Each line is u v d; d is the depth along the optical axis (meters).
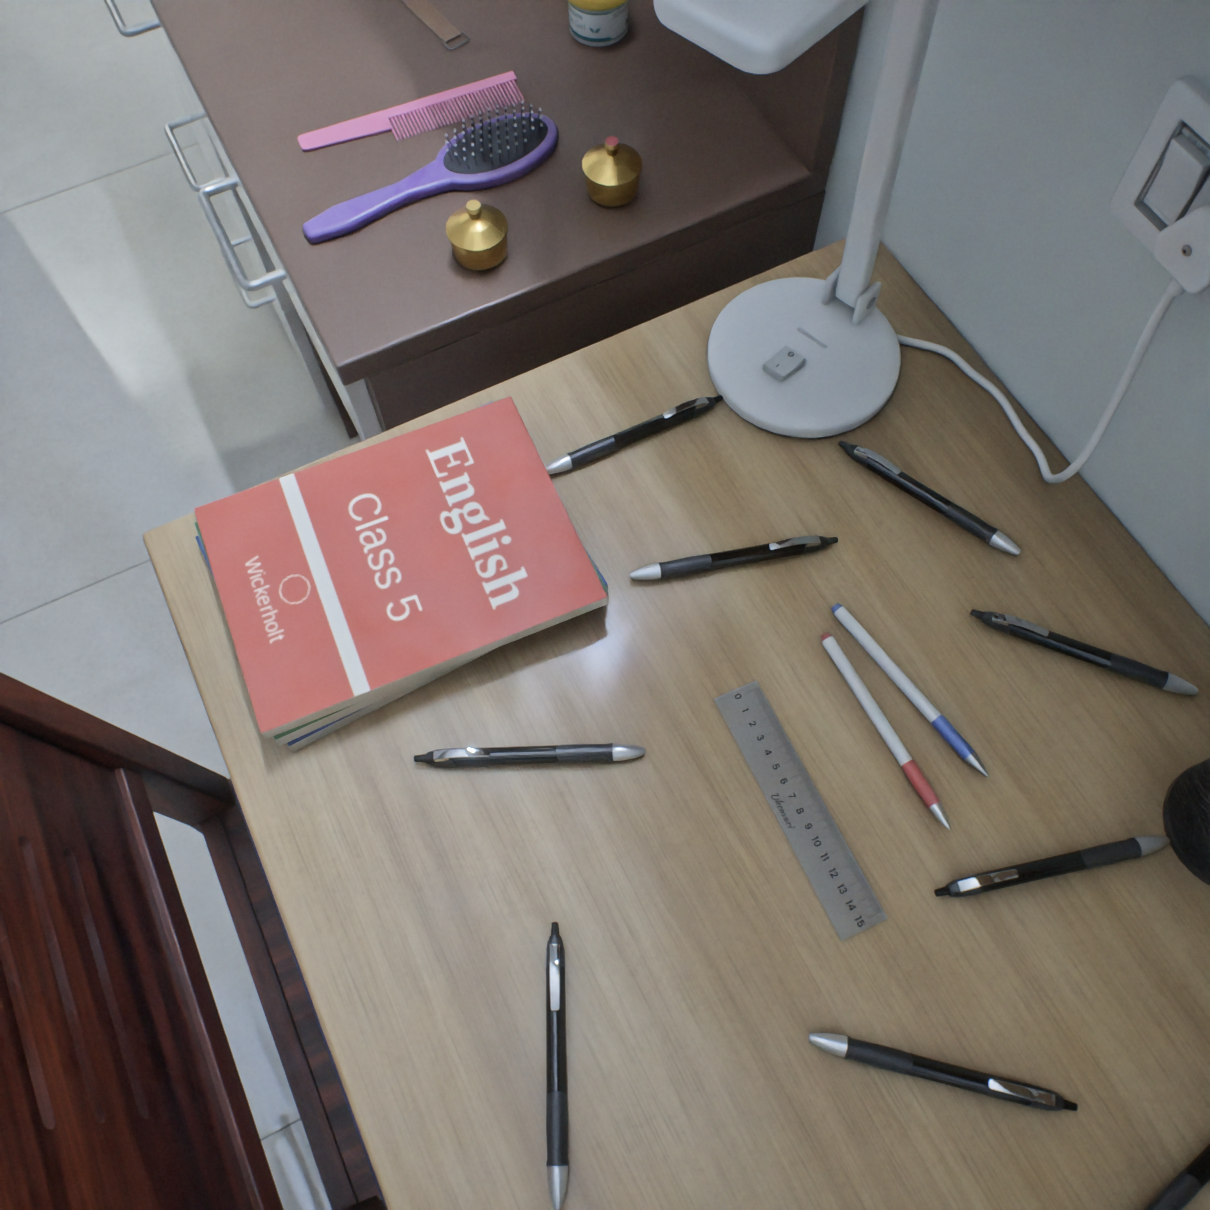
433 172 0.861
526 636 0.702
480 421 0.739
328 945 0.618
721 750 0.665
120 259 1.855
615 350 0.805
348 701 0.653
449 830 0.646
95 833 0.742
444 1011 0.601
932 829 0.640
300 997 0.908
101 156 1.967
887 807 0.647
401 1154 0.570
